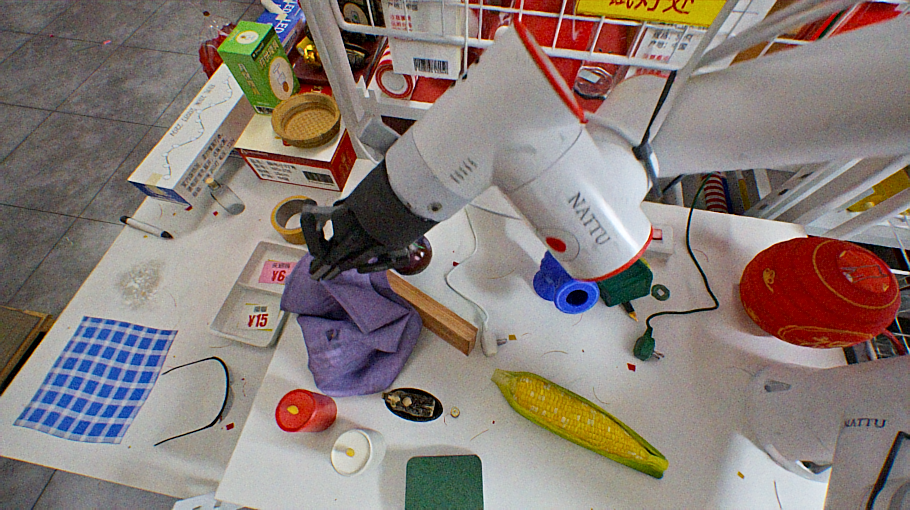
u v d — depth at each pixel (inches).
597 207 9.91
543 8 17.55
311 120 30.92
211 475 22.59
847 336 17.43
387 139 13.68
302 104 30.84
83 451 23.16
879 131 7.60
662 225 23.65
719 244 24.36
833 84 7.78
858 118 7.66
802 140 8.55
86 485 45.24
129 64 83.61
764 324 19.92
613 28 30.53
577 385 20.06
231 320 27.18
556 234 10.56
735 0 8.47
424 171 10.24
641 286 20.53
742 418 19.34
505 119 8.93
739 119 9.18
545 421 17.68
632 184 10.53
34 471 45.90
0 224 63.06
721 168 10.52
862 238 29.45
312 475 17.98
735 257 23.91
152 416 24.14
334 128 28.96
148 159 28.31
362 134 13.19
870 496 11.71
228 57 26.65
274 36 28.23
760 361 20.75
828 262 17.45
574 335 21.38
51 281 58.11
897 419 12.97
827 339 17.74
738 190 42.71
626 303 21.85
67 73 81.97
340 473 15.20
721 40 17.37
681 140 10.39
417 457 17.35
